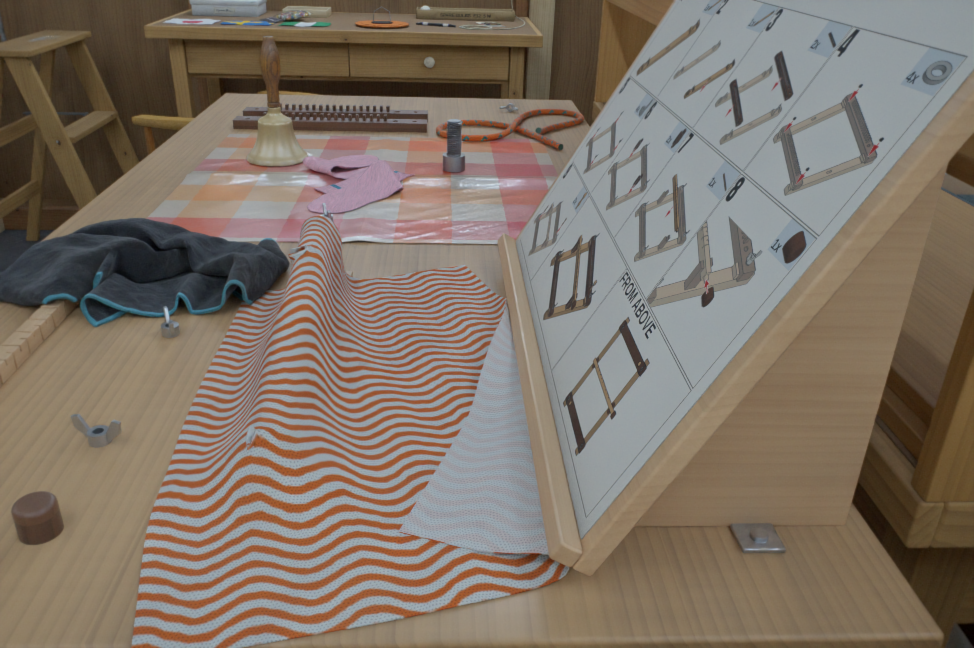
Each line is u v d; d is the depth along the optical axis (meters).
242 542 0.437
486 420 0.547
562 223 0.682
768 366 0.358
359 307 0.695
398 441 0.526
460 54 2.574
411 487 0.484
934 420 0.477
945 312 0.659
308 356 0.554
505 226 0.900
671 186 0.517
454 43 2.505
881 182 0.332
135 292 0.694
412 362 0.620
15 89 3.161
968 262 0.761
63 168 2.650
